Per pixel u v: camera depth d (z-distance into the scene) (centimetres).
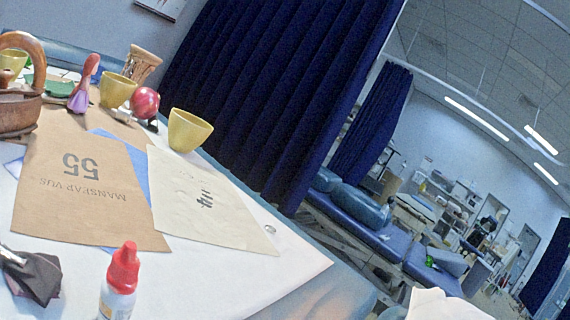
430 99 775.0
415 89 802.3
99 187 29.3
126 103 70.1
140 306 18.8
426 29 414.0
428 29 408.8
